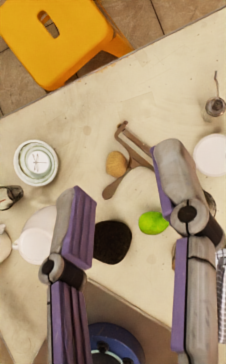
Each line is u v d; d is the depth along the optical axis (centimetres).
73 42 87.2
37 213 56.9
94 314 67.3
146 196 61.4
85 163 62.6
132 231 63.3
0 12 89.5
